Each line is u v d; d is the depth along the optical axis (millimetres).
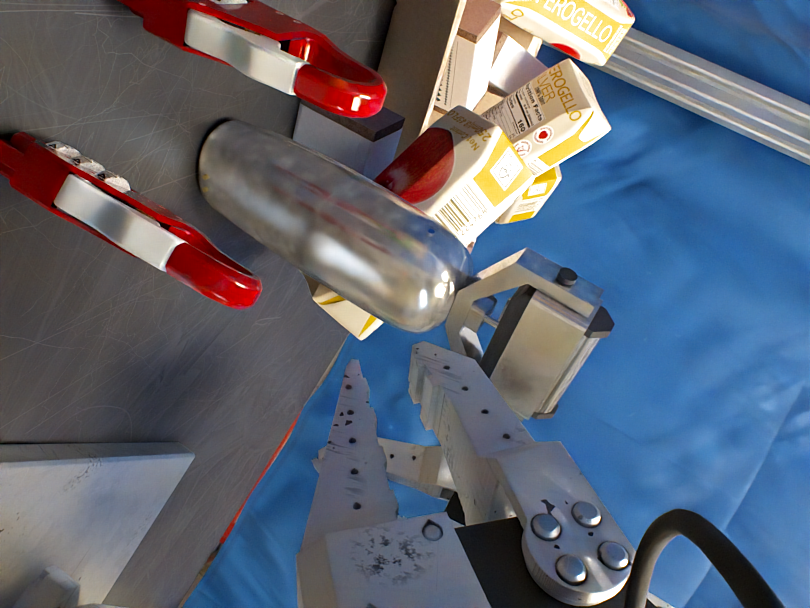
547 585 130
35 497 249
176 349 316
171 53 213
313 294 275
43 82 177
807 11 450
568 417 537
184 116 234
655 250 551
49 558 281
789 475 503
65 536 284
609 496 512
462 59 345
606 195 567
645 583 107
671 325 540
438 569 131
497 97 472
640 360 538
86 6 177
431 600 126
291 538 542
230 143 244
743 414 519
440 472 286
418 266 222
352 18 301
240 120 265
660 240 552
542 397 231
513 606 131
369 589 127
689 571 494
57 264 217
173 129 233
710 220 557
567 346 212
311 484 555
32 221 198
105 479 289
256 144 243
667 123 576
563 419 538
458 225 277
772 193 547
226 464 462
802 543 493
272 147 242
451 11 307
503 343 229
